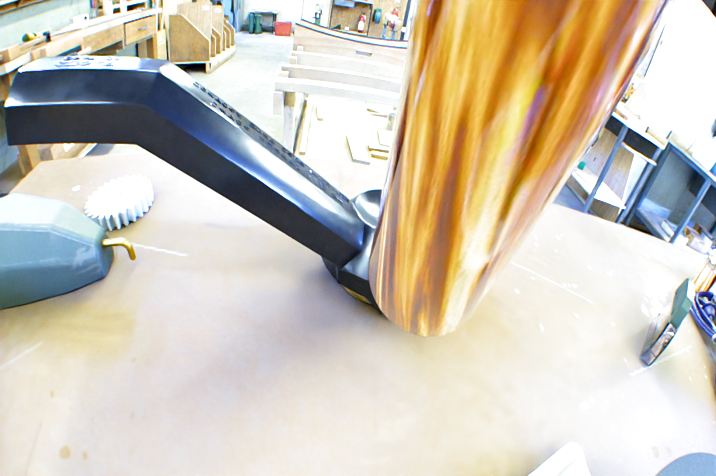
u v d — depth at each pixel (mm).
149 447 111
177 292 164
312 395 146
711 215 2731
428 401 156
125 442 109
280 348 158
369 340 172
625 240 352
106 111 78
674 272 343
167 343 144
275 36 5455
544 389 174
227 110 114
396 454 136
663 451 158
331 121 2045
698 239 2330
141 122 86
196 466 113
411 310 66
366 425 142
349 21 6012
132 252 163
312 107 2180
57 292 138
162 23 2513
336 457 130
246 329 160
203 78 2980
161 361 137
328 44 1797
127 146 1803
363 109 2340
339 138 1873
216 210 216
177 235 192
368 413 146
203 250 189
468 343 185
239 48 4286
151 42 1859
